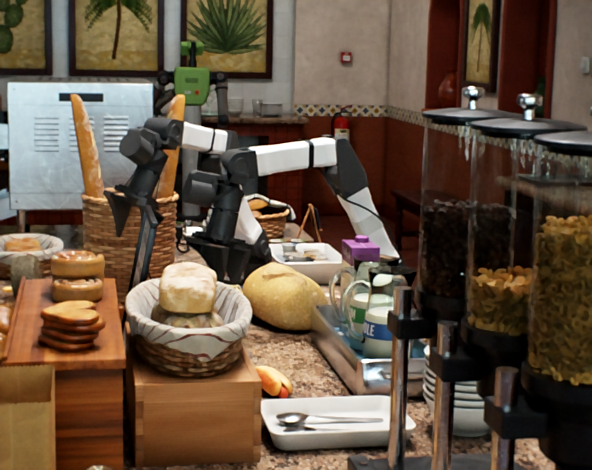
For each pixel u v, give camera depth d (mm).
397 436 1605
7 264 2945
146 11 9674
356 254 2280
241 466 1705
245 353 1849
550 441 1198
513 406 1189
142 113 3325
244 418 1708
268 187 9580
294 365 2241
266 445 1796
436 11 8771
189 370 1702
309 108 9991
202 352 1670
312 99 9987
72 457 1610
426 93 8894
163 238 2720
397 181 9814
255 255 2881
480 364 1372
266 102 9810
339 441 1775
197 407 1692
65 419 1599
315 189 10131
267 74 9937
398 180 9783
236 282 2366
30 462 1344
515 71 7304
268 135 9504
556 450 1193
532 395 1193
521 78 7320
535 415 1175
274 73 9986
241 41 9864
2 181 9719
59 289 1888
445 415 1394
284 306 2470
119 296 2702
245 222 2828
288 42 9962
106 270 2696
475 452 1785
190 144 2586
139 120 3327
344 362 2118
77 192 3330
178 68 8893
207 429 1701
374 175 10208
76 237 3612
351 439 1778
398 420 1601
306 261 3005
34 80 3386
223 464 1712
